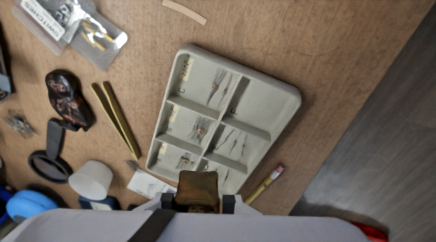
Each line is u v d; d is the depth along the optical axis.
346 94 0.249
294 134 0.290
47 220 0.155
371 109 1.082
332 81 0.244
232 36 0.238
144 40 0.258
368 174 1.296
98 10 0.249
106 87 0.298
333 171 1.333
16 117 0.371
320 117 0.270
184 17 0.236
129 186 0.419
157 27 0.247
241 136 0.302
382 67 0.227
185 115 0.301
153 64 0.273
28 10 0.249
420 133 1.102
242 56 0.247
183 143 0.322
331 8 0.207
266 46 0.237
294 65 0.242
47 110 0.351
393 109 1.062
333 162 1.297
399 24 0.204
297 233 0.155
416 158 1.181
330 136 0.282
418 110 1.043
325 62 0.234
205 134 0.312
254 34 0.232
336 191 1.415
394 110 1.064
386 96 1.035
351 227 0.163
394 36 0.210
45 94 0.334
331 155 1.273
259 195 0.367
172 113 0.303
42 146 0.405
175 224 0.158
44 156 0.402
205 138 0.316
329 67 0.236
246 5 0.219
